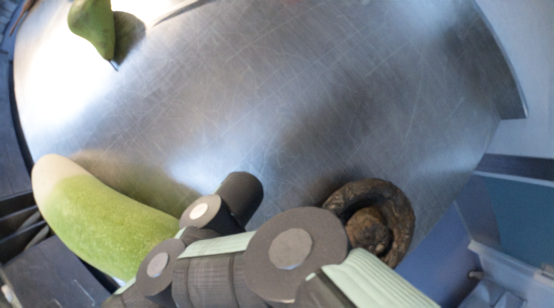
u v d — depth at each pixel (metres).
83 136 0.183
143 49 0.188
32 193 0.769
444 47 0.226
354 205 0.194
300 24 0.204
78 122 0.182
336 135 0.213
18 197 0.616
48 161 0.136
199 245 0.055
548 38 0.067
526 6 0.080
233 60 0.199
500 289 1.026
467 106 0.233
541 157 0.191
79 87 0.179
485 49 0.199
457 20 0.209
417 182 0.227
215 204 0.094
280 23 0.202
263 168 0.207
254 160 0.205
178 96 0.195
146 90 0.190
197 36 0.194
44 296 0.412
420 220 0.230
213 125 0.200
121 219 0.133
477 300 1.170
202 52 0.195
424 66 0.223
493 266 1.049
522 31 0.123
